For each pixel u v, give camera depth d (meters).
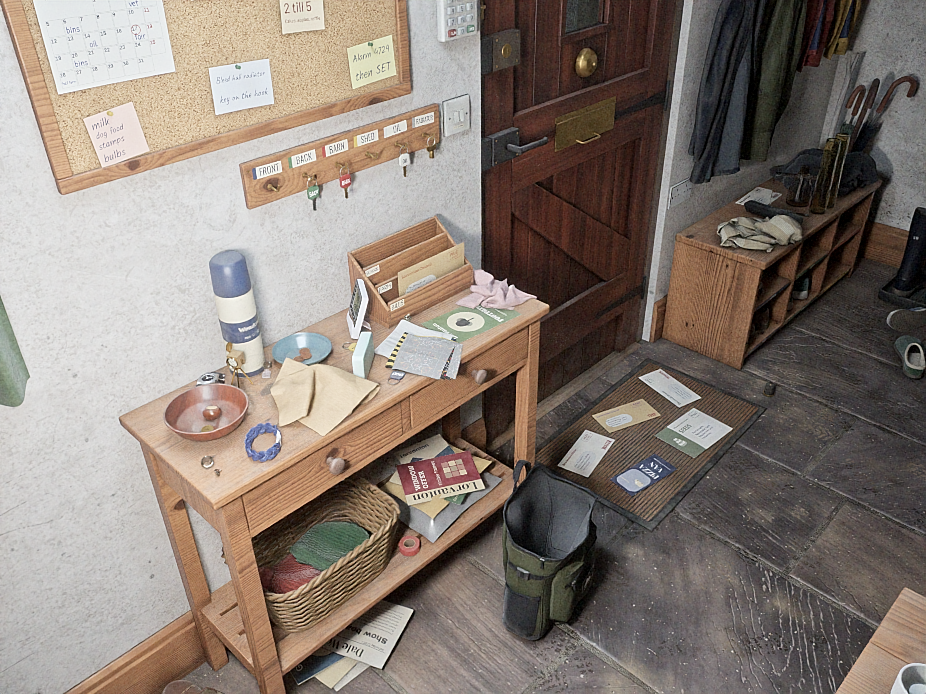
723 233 2.952
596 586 2.256
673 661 2.052
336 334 1.876
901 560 2.315
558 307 2.792
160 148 1.476
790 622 2.145
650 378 3.068
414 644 2.107
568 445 2.756
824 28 3.167
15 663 1.683
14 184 1.331
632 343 3.280
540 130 2.323
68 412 1.555
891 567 2.295
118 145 1.416
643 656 2.066
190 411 1.605
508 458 2.714
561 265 2.713
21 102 1.293
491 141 2.144
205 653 2.034
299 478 1.577
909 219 3.688
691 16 2.615
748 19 2.704
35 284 1.418
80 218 1.431
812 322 3.404
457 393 1.854
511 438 2.800
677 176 2.951
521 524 2.074
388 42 1.757
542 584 2.004
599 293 2.922
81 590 1.734
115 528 1.737
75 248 1.445
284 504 1.574
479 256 2.290
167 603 1.928
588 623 2.153
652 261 3.121
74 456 1.601
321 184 1.770
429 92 1.918
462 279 2.019
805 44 3.134
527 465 2.038
